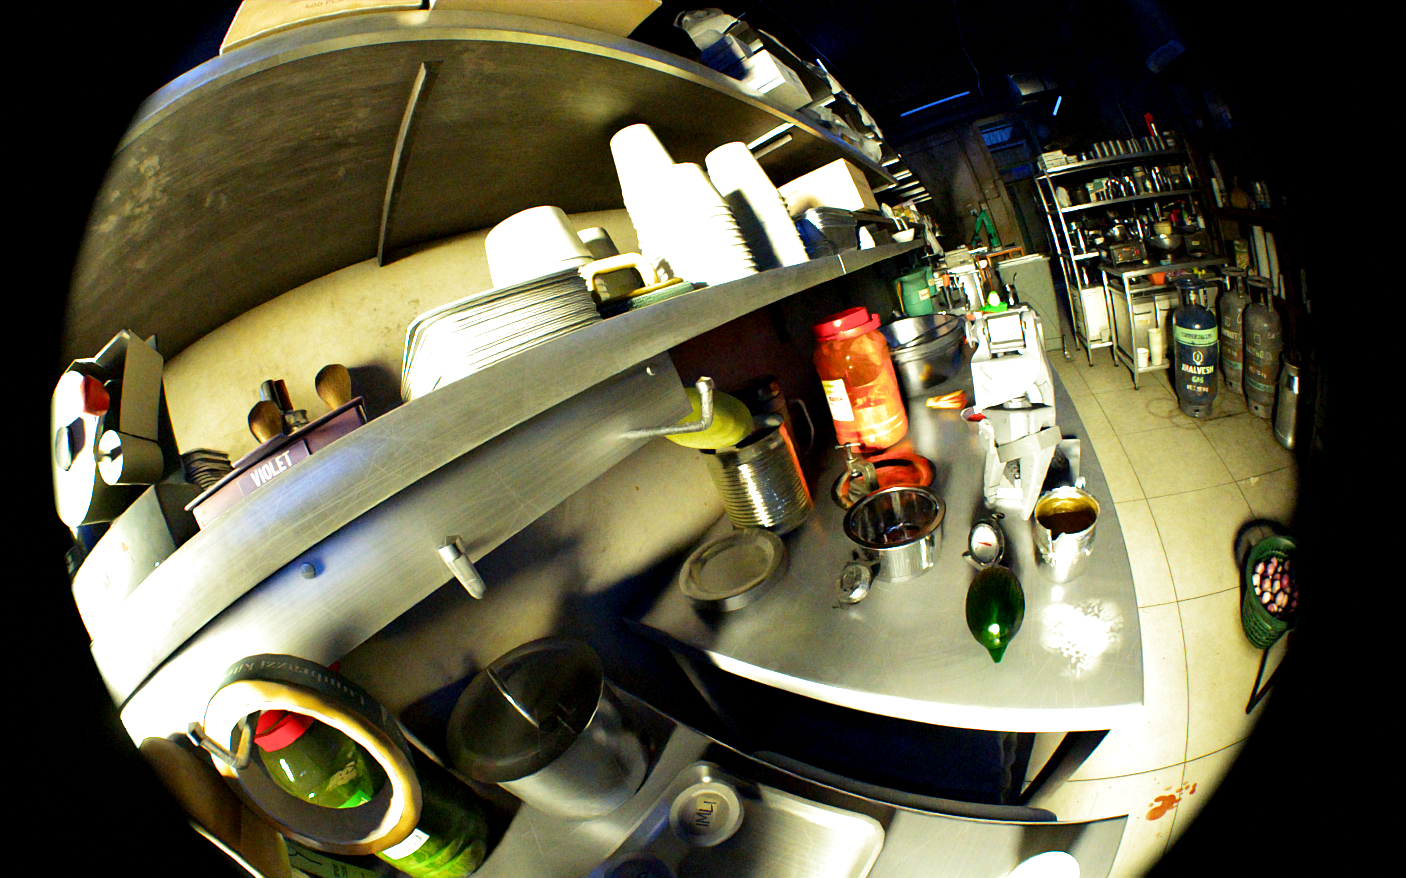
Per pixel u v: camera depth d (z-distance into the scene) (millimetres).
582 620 547
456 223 435
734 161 389
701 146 535
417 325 147
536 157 381
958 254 3377
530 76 233
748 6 1656
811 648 388
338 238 285
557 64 232
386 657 334
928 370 828
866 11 1740
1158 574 577
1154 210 1466
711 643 460
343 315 350
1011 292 1436
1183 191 699
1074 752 161
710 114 433
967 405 741
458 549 90
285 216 188
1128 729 302
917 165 4918
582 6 181
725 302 283
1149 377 1342
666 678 640
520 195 457
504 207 468
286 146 124
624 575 615
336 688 79
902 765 466
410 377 216
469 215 434
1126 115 1093
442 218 400
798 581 508
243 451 243
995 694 220
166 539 53
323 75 96
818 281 417
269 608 79
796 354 1105
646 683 608
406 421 129
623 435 220
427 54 145
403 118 195
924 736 452
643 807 253
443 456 140
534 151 365
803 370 1123
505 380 163
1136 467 995
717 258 305
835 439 900
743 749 680
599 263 262
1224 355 650
